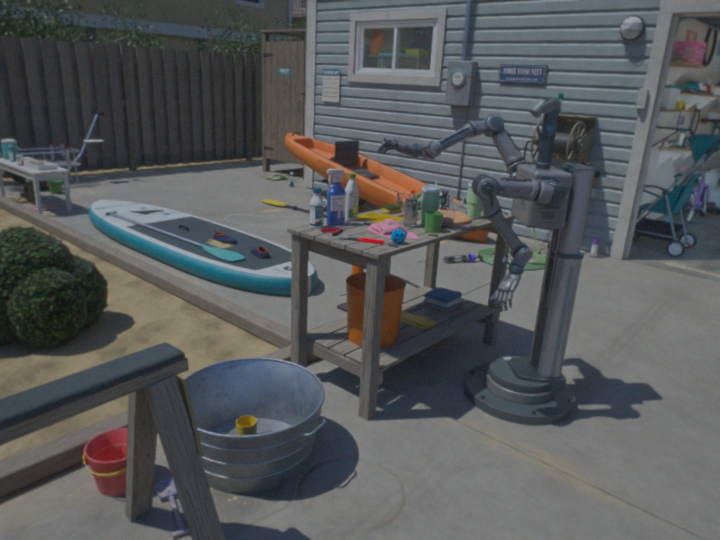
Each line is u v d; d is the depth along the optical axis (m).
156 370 1.529
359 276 2.874
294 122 8.480
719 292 4.538
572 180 2.438
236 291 4.031
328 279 4.370
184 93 8.973
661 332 3.706
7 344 3.098
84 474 2.137
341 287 4.216
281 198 7.209
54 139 7.705
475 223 2.909
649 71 4.802
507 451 2.406
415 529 1.957
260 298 3.926
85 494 2.036
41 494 2.024
